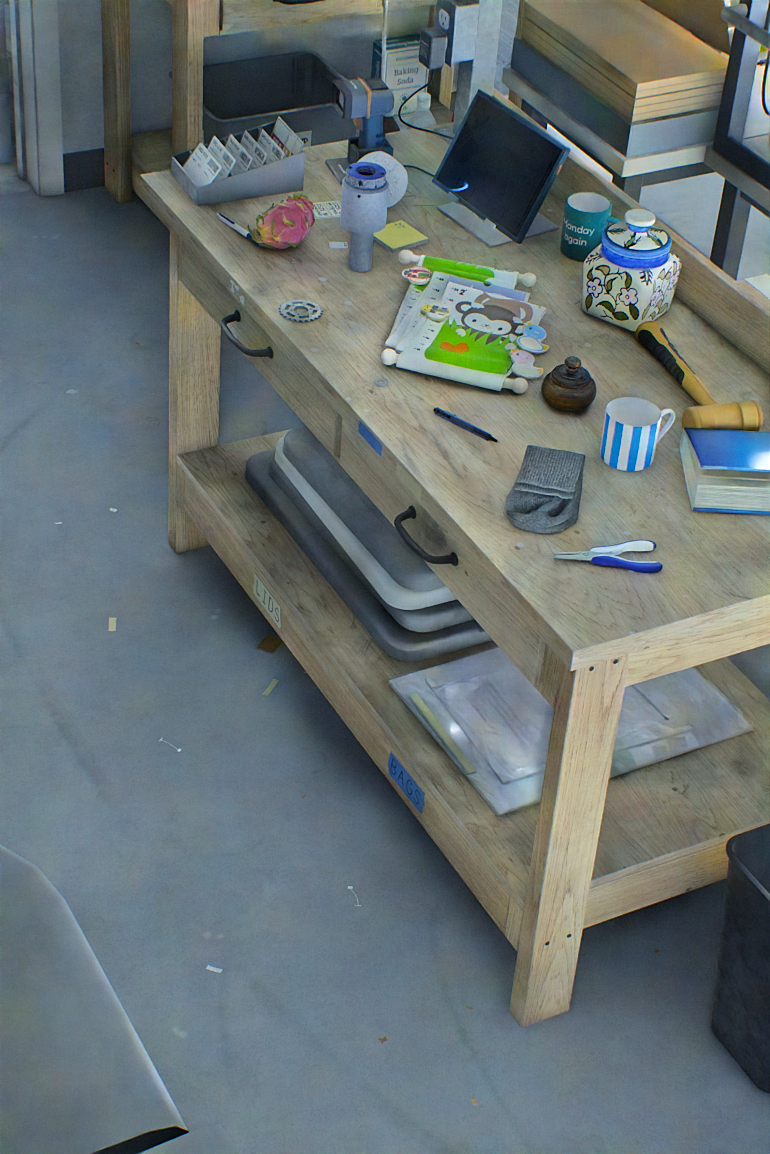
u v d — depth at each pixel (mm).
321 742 3827
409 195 3810
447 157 3779
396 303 3500
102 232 5284
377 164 3504
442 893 3547
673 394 3330
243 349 3539
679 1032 3344
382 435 3183
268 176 3748
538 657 2961
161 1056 3238
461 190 3746
